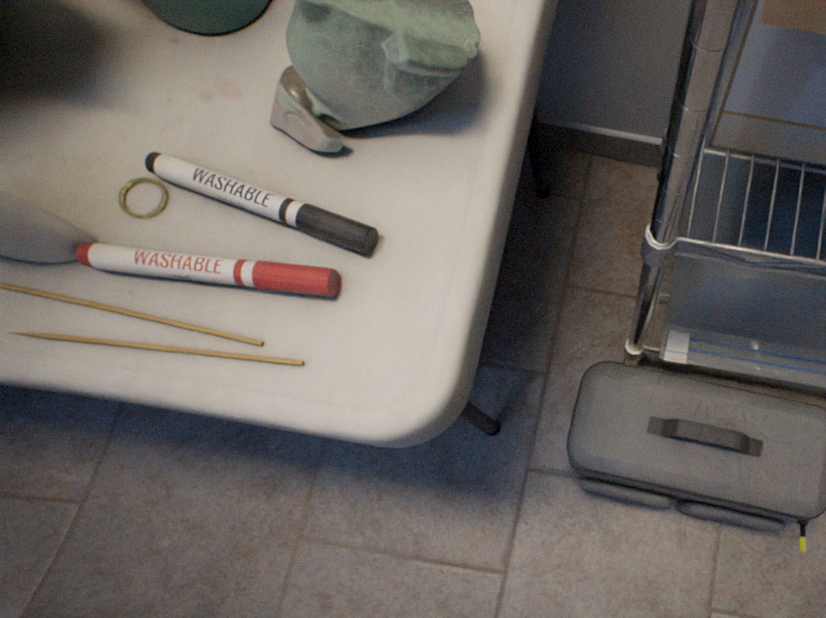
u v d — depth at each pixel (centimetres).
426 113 39.7
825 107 52.1
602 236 117.5
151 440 106.6
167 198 37.8
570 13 88.1
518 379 111.4
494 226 38.9
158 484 105.3
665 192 48.2
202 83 39.5
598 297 115.1
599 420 82.4
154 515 104.3
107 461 105.7
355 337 36.7
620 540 106.6
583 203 118.8
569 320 114.0
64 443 106.0
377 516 105.7
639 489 91.4
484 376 111.2
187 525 104.2
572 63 98.0
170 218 37.7
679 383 84.2
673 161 43.9
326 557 104.1
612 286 115.7
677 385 84.0
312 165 38.7
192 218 37.7
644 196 119.5
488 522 106.3
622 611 104.4
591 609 104.2
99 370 35.6
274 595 102.6
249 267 35.7
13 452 105.6
